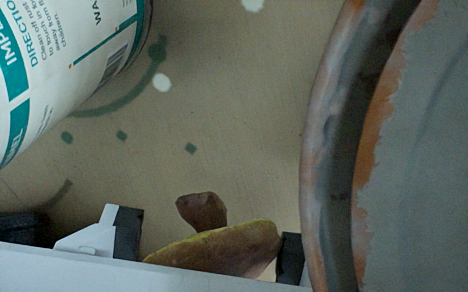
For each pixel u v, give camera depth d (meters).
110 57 0.306
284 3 0.305
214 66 0.333
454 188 0.106
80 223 0.416
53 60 0.262
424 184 0.107
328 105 0.107
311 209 0.114
